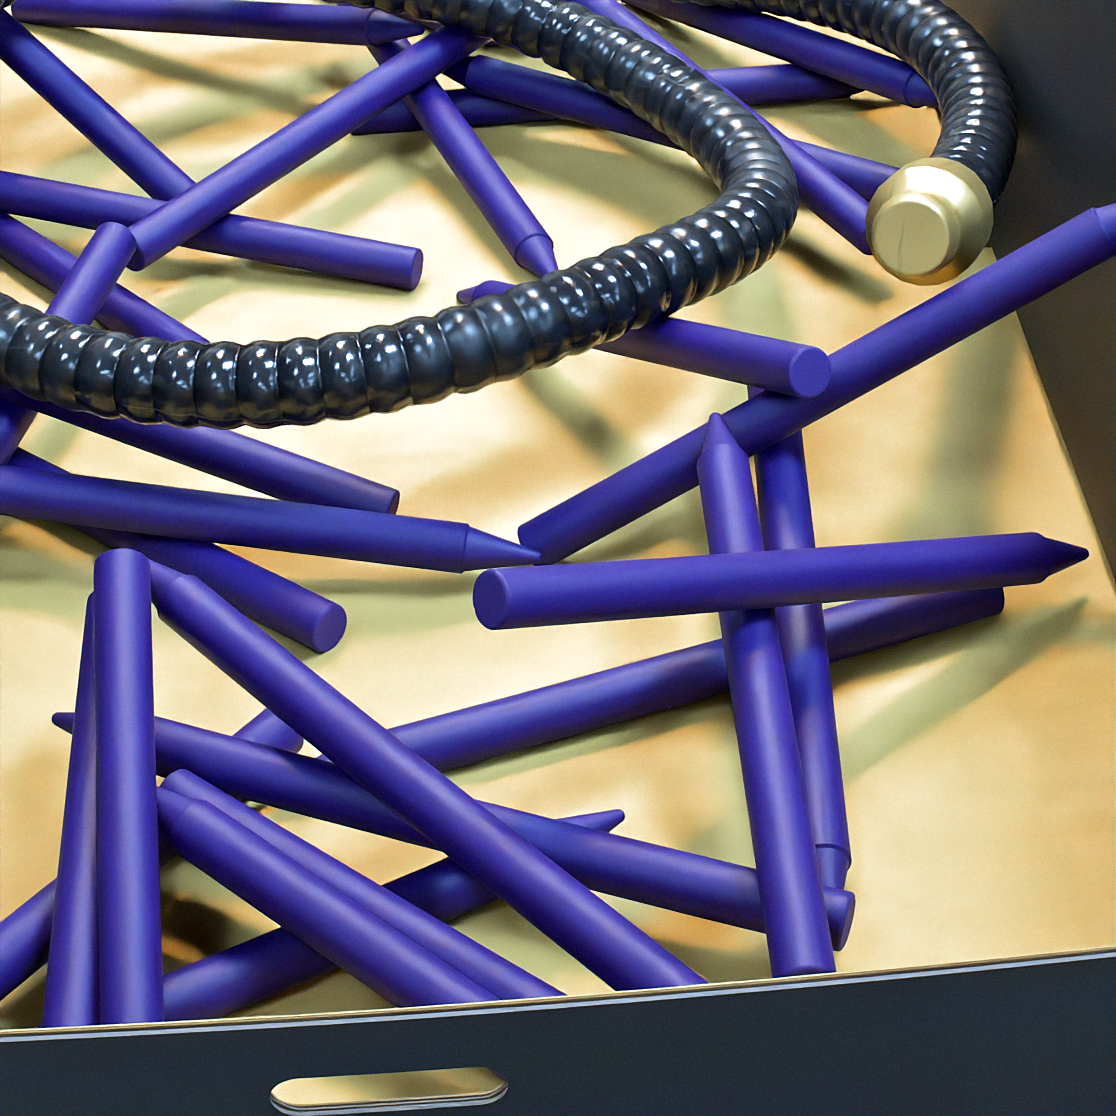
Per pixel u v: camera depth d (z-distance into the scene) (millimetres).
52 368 449
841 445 485
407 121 592
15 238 547
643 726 420
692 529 465
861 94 603
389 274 534
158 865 366
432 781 375
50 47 639
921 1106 283
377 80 568
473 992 350
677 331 461
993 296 434
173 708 428
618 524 450
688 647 424
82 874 366
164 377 443
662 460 447
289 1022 270
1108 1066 281
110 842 364
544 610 373
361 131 593
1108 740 412
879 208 449
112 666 384
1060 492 469
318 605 437
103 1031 270
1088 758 409
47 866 397
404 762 377
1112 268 458
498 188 551
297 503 452
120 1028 270
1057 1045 279
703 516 468
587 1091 278
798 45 589
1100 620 438
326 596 452
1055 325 489
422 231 557
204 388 442
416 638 442
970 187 447
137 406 445
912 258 439
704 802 404
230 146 593
